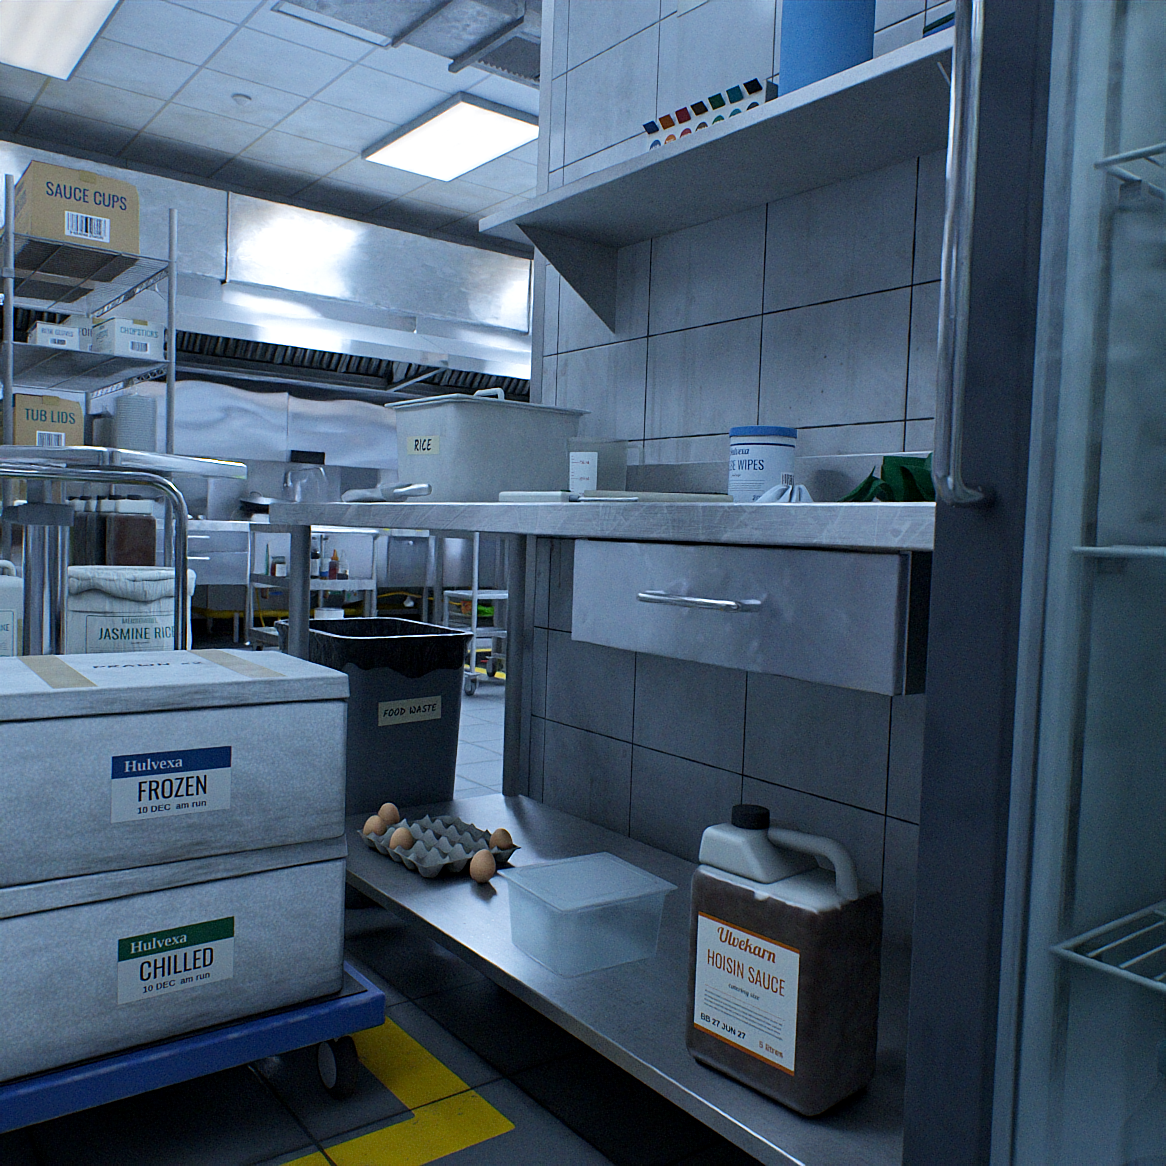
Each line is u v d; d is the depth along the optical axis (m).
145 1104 1.446
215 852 1.311
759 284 1.793
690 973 1.164
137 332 3.320
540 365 2.310
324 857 1.408
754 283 1.803
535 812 2.180
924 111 1.372
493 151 6.449
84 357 3.334
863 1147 1.017
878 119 1.404
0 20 4.954
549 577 2.288
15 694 1.173
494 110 5.823
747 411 1.816
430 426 1.963
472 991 1.834
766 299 1.781
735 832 1.147
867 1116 1.072
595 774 2.159
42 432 3.244
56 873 1.206
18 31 5.061
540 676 2.316
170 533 3.381
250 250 6.916
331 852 1.414
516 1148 1.374
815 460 1.666
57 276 3.621
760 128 1.449
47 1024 1.203
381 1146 1.368
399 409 2.049
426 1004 1.778
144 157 6.933
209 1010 1.321
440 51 4.487
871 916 1.094
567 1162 1.347
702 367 1.905
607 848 1.949
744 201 1.766
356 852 1.873
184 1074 1.281
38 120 6.344
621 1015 1.277
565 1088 1.526
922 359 1.537
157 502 6.908
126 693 1.242
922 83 1.289
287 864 1.376
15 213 3.394
